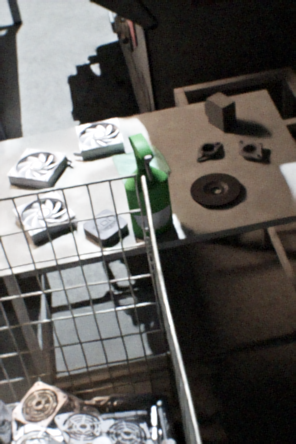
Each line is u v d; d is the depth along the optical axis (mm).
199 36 2588
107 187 1954
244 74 2714
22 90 3540
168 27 2547
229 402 2155
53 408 1807
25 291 2574
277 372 2211
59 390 1857
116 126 2106
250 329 2340
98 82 3513
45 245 1819
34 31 3961
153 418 1754
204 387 2203
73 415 1792
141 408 1912
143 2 2475
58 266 1657
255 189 1879
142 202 1722
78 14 4045
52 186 1984
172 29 2554
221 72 2693
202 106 2175
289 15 2594
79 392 1958
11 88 3565
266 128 2061
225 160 1979
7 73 3673
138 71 3201
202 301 2447
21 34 3953
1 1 4275
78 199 1932
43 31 3949
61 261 1772
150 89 2759
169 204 1767
